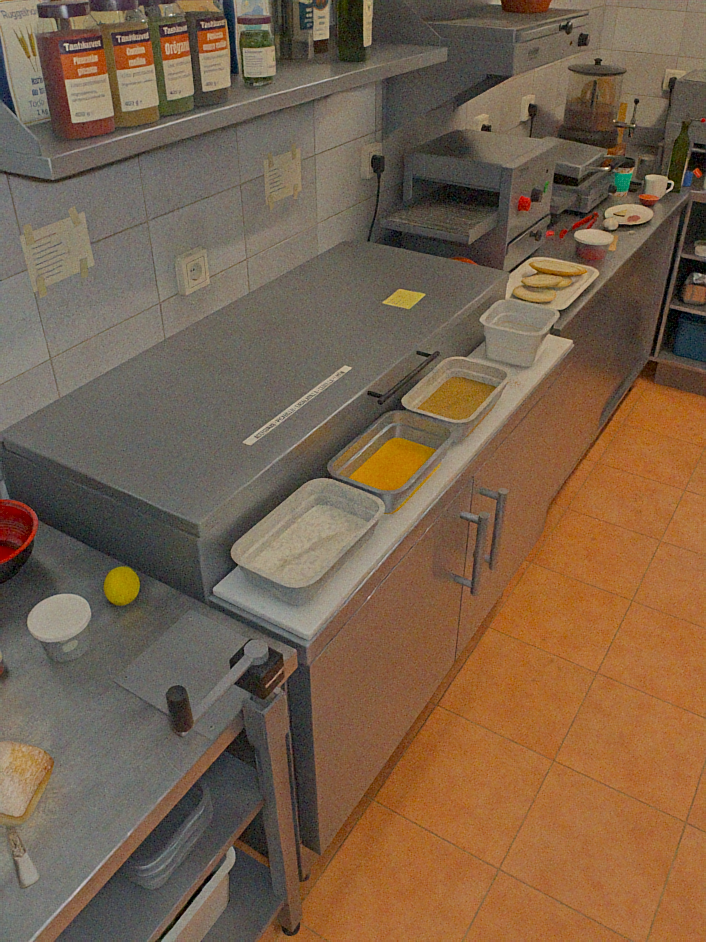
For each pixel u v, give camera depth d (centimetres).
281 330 176.5
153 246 165.2
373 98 217.4
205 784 129.8
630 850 185.5
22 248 138.5
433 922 172.8
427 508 149.8
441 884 179.7
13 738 106.9
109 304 159.9
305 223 208.6
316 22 170.0
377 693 156.6
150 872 120.3
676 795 197.0
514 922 172.4
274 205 195.3
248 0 148.9
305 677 127.5
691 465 313.2
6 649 119.9
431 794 198.5
